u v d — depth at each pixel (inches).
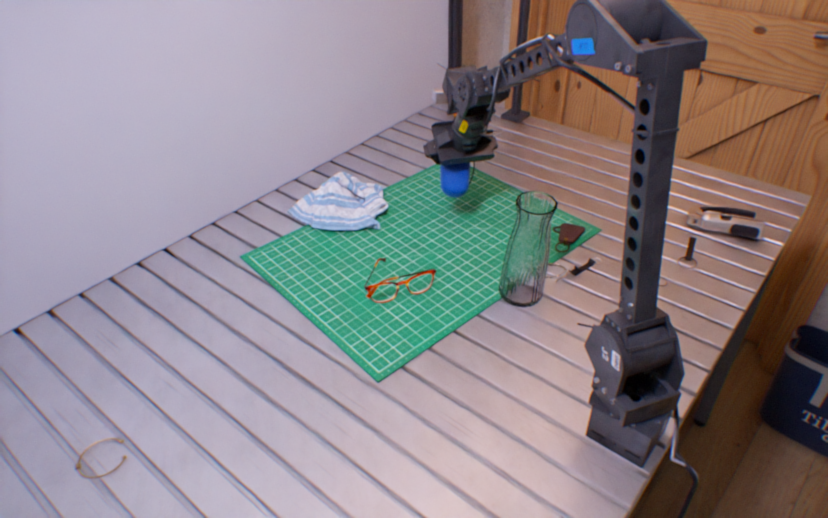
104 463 33.24
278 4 48.45
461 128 44.24
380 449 33.33
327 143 58.61
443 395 36.72
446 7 65.02
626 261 28.84
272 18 48.50
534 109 85.45
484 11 75.10
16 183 38.45
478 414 35.29
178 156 46.60
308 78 53.70
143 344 40.62
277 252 47.75
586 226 49.33
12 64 35.87
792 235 70.73
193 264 47.01
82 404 36.50
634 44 23.48
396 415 35.09
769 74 64.27
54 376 38.33
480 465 32.39
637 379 32.91
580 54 26.65
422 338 39.77
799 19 60.56
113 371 39.14
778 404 68.25
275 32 49.21
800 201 51.43
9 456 34.36
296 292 43.84
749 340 81.72
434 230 49.54
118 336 40.99
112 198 43.77
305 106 54.65
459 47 67.73
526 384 36.63
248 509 30.84
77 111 39.64
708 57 67.52
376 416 35.08
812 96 63.33
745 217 47.45
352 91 58.62
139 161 44.29
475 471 32.12
